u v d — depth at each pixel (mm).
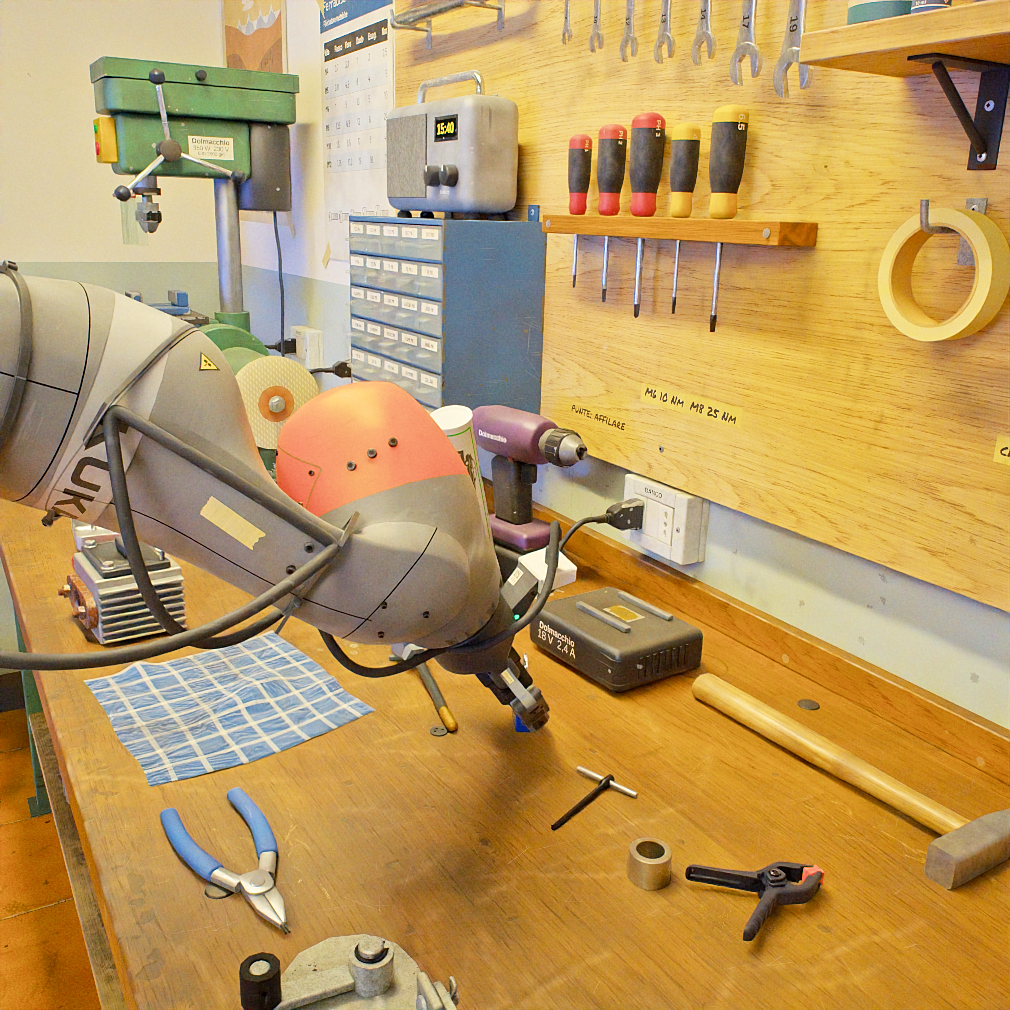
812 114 909
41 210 2440
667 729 903
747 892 687
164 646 468
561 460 1155
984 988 607
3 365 497
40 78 2368
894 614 931
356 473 624
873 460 896
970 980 613
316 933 636
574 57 1210
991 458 796
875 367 882
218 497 564
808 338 945
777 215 960
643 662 958
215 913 652
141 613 1055
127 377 531
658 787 810
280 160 1989
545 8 1251
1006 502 789
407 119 1370
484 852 722
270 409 1579
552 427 1192
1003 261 738
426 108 1328
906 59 732
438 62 1507
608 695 963
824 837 751
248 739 863
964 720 856
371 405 642
